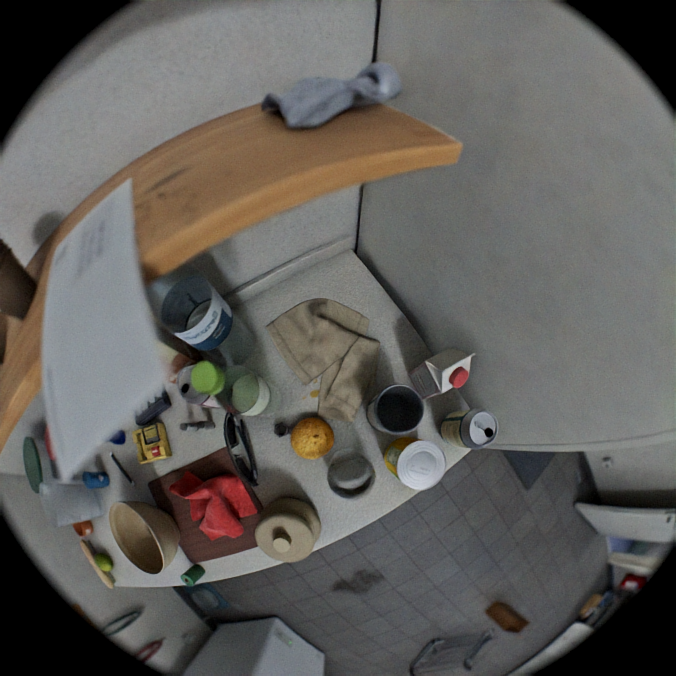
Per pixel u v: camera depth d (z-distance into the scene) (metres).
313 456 0.363
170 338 0.333
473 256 0.277
